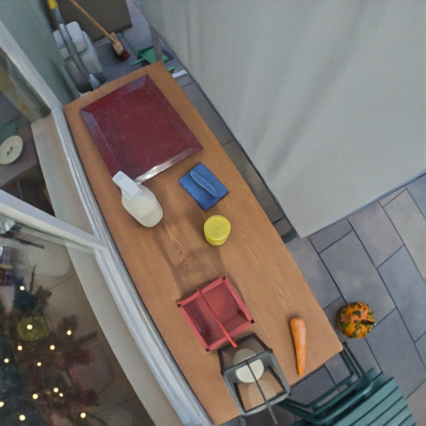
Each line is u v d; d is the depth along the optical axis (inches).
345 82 12.64
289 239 34.88
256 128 26.64
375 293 54.30
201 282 28.47
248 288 28.24
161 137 33.14
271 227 30.03
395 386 28.43
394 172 12.53
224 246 29.51
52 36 62.79
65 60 43.39
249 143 30.43
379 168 13.52
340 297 54.50
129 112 34.37
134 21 79.71
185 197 31.08
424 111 9.03
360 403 28.48
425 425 44.21
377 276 55.37
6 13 24.15
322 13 11.11
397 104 10.31
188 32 28.72
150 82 35.17
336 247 57.46
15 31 25.44
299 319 25.96
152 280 28.56
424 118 9.20
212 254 29.28
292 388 49.20
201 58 29.88
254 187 61.50
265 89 21.01
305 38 13.35
